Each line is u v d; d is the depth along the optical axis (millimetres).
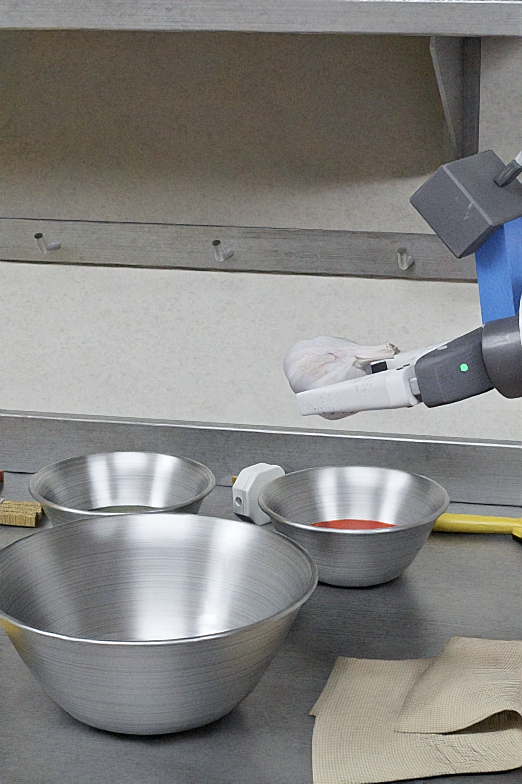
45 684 1283
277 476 1689
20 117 1739
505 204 1077
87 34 1702
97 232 1749
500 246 1074
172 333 1768
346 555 1507
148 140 1718
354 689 1355
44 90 1726
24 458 1822
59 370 1805
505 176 1081
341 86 1665
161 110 1708
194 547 1423
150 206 1736
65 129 1733
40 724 1319
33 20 1460
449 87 1536
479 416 1726
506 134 1646
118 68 1705
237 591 1402
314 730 1298
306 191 1700
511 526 1648
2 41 1721
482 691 1293
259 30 1424
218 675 1250
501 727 1277
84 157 1737
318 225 1707
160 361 1779
